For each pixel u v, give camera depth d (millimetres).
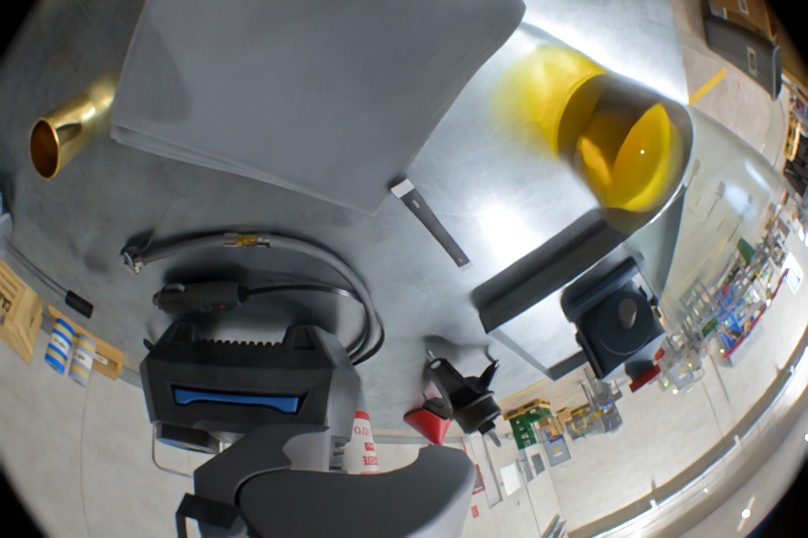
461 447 5818
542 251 263
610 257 295
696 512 3238
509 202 213
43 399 690
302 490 60
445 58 122
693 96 931
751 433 2980
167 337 198
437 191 195
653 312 304
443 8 97
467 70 130
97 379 1398
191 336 209
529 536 5186
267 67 112
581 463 8956
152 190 141
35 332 825
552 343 437
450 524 62
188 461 1772
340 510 54
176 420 157
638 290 332
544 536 5730
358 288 229
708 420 5611
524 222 231
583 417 9216
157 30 71
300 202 179
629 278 321
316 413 198
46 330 1022
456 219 215
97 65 66
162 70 89
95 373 1407
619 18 105
